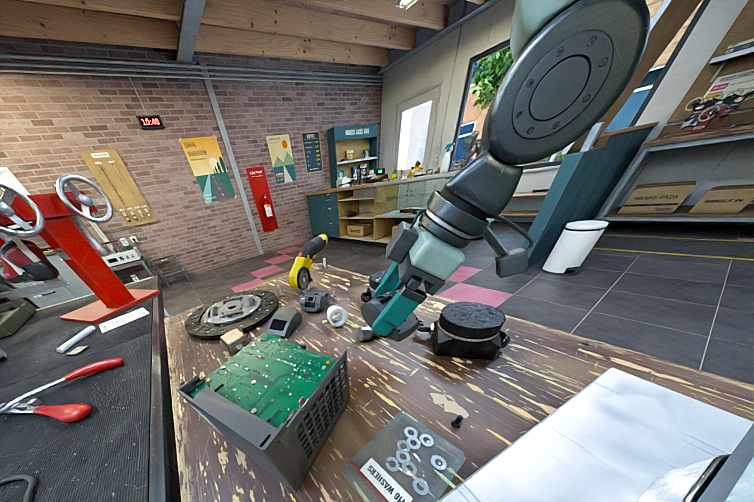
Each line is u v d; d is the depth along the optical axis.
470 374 0.317
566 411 0.235
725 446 0.190
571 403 0.241
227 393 0.220
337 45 3.516
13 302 0.896
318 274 0.775
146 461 0.294
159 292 0.925
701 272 1.734
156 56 2.741
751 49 1.865
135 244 3.498
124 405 0.391
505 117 0.147
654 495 0.161
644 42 0.113
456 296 2.014
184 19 2.245
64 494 0.275
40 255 0.668
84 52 2.460
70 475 0.295
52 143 2.628
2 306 0.866
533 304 1.731
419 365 0.347
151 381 0.436
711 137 1.969
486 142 0.171
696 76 2.160
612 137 1.839
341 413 0.293
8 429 0.386
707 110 1.976
